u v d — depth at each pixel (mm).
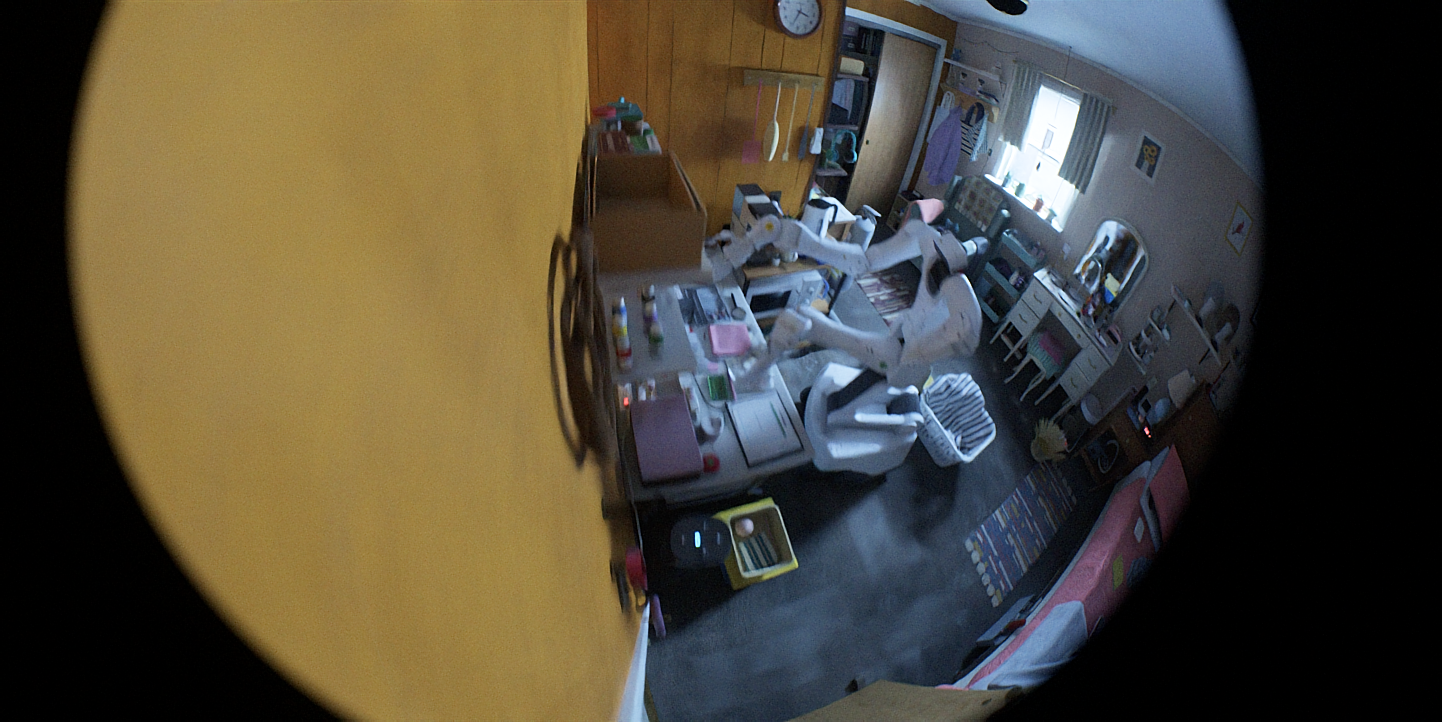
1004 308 2075
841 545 1016
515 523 92
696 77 1399
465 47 104
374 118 55
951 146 2595
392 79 61
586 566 173
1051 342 1307
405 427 53
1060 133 1433
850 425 1260
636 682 118
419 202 77
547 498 142
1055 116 1365
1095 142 1103
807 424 1402
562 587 109
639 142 957
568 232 430
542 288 235
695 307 1441
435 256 84
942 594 586
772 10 1275
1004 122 1948
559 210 360
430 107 82
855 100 2993
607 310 888
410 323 66
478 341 107
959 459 1112
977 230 2287
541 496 133
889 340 907
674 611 816
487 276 127
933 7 2136
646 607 624
